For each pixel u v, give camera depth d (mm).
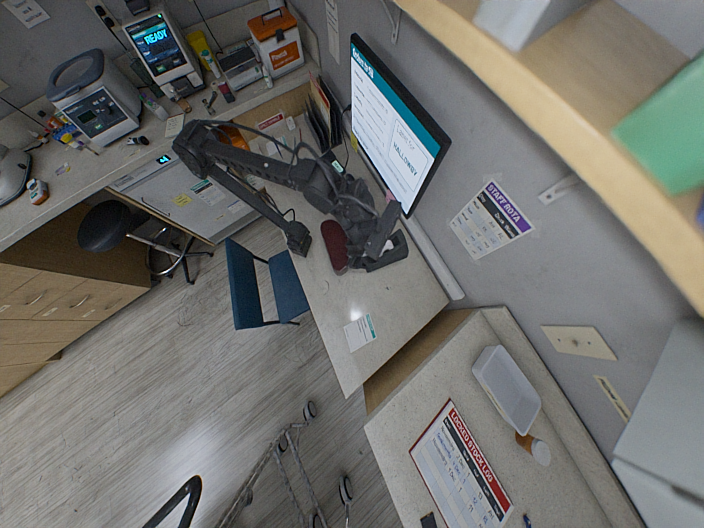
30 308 947
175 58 819
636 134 97
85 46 784
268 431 1220
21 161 765
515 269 439
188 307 1475
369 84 538
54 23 688
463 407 512
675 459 142
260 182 1425
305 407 1201
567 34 147
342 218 375
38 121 825
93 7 725
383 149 621
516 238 405
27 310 943
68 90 673
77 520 1040
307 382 1315
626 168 101
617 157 103
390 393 553
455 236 593
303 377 1325
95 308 1231
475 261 553
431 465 462
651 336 256
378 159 684
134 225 1462
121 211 1011
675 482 134
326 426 1232
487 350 536
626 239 246
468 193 478
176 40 797
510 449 480
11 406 1222
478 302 619
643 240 106
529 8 117
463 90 379
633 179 100
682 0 141
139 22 724
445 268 699
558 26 151
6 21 604
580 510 434
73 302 1096
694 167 82
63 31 717
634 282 254
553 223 327
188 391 1288
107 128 787
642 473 153
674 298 220
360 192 311
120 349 1369
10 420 1193
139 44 749
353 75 597
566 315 368
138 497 1093
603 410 365
